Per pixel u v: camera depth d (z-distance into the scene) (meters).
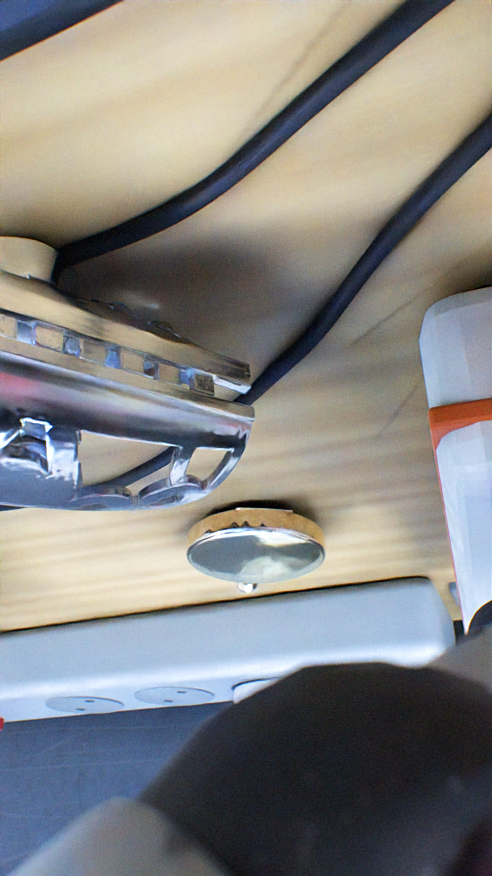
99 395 0.125
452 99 0.117
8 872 0.381
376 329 0.165
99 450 0.212
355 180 0.130
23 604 0.332
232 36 0.108
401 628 0.287
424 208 0.130
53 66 0.112
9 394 0.115
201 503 0.243
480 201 0.134
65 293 0.131
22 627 0.362
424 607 0.289
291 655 0.300
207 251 0.144
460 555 0.159
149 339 0.135
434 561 0.286
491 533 0.141
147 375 0.166
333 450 0.212
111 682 0.327
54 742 0.407
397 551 0.278
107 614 0.345
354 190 0.132
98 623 0.344
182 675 0.316
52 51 0.111
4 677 0.348
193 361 0.140
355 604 0.299
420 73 0.113
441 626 0.288
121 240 0.137
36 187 0.132
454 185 0.131
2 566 0.291
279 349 0.171
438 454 0.134
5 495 0.129
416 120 0.120
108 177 0.130
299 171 0.128
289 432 0.203
